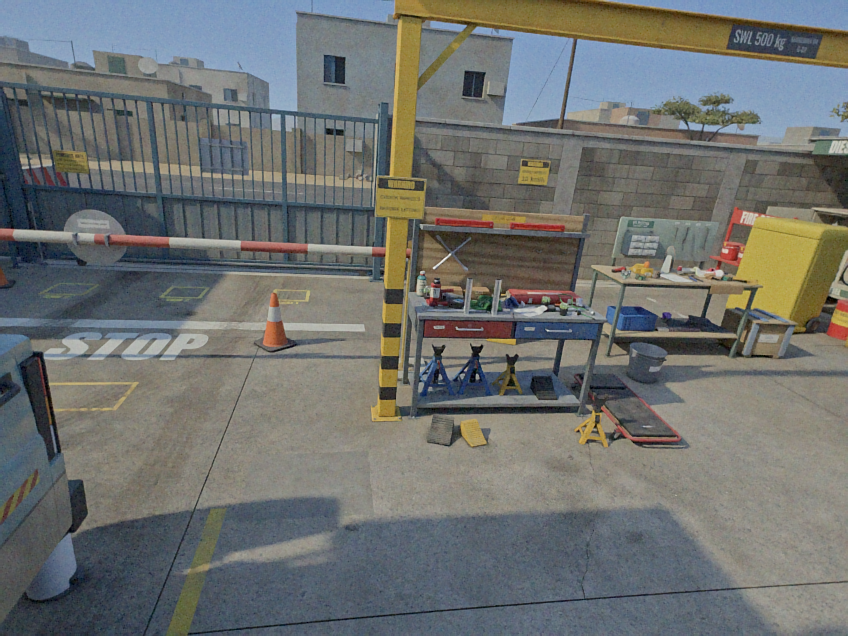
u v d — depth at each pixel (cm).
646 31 285.7
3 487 126.1
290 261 674.4
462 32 269.4
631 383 431.3
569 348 497.8
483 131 675.9
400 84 270.3
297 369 405.7
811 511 288.2
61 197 604.4
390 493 272.0
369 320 528.8
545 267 378.2
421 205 295.2
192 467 280.2
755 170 760.0
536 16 273.9
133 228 629.1
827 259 570.3
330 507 258.3
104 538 229.2
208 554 224.6
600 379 407.9
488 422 350.6
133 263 665.0
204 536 234.1
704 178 751.3
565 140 697.7
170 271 642.4
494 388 378.7
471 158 686.4
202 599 203.5
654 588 226.7
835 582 240.8
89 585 206.2
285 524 244.9
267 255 666.0
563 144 699.6
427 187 691.3
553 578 227.0
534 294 365.1
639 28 284.5
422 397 356.2
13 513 130.5
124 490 259.2
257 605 202.7
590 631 203.7
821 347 561.8
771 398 425.7
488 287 376.8
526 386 386.3
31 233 335.0
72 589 203.4
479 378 393.1
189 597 203.9
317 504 259.6
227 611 199.3
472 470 297.1
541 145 695.1
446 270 366.6
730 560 246.9
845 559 254.9
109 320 472.5
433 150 674.6
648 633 205.2
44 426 144.6
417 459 303.1
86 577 209.6
